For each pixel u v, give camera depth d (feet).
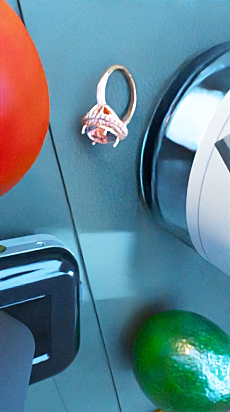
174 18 0.458
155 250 0.625
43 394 0.615
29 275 0.393
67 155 0.452
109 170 0.498
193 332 0.585
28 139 0.256
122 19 0.419
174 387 0.558
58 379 0.628
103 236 0.543
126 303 0.640
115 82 0.448
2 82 0.223
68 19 0.385
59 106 0.420
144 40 0.446
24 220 0.461
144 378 0.595
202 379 0.547
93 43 0.412
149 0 0.428
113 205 0.529
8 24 0.233
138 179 0.535
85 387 0.682
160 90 0.491
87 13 0.394
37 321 0.420
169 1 0.444
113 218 0.539
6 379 0.248
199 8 0.472
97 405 0.730
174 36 0.468
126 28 0.427
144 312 0.681
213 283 0.780
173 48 0.475
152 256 0.627
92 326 0.621
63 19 0.383
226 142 0.177
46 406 0.632
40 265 0.401
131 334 0.687
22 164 0.266
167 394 0.565
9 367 0.255
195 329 0.590
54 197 0.472
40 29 0.374
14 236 0.463
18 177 0.278
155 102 0.495
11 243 0.427
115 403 0.766
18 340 0.275
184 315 0.624
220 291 0.811
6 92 0.226
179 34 0.471
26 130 0.249
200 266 0.724
